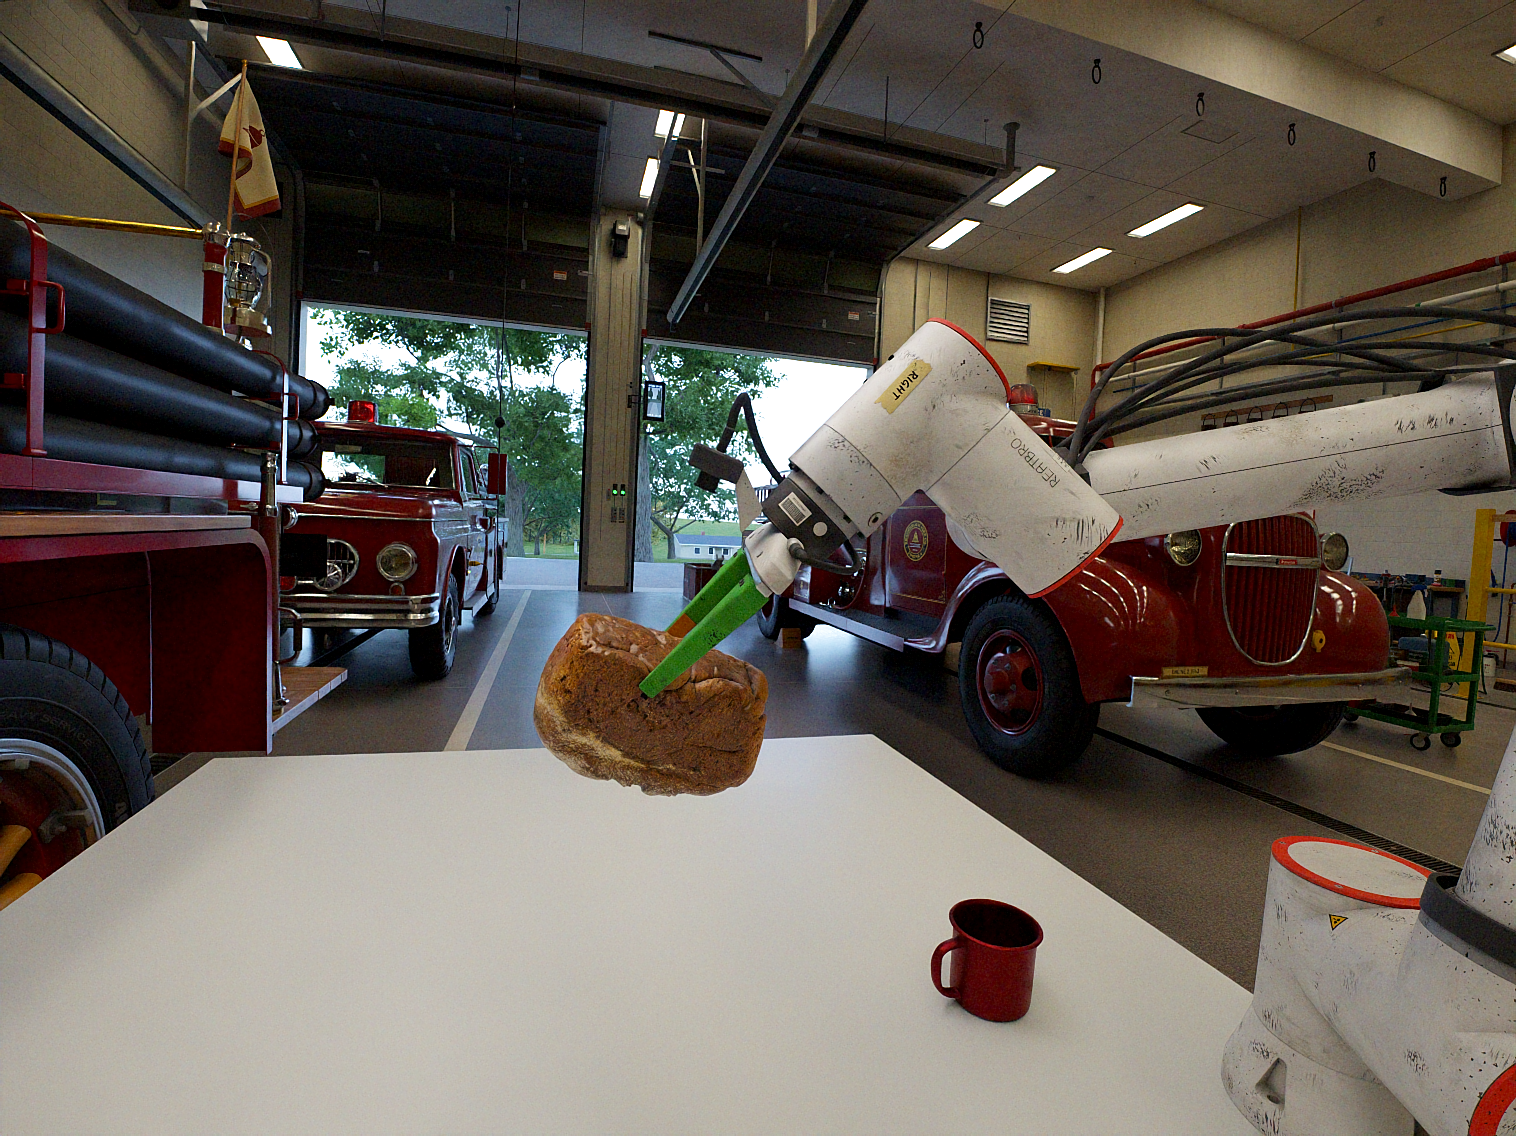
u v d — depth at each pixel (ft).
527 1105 1.681
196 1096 1.621
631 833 3.247
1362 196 29.096
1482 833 1.297
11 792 3.541
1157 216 33.775
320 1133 1.554
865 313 40.243
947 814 3.639
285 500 7.208
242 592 6.034
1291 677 9.681
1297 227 31.955
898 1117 1.700
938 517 15.257
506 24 22.546
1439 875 1.394
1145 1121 1.699
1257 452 1.605
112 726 4.085
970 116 26.576
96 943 2.164
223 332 6.979
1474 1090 1.120
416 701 13.980
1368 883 1.616
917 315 41.390
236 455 6.286
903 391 1.419
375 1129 1.578
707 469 1.474
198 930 2.284
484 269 34.462
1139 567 11.124
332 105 26.259
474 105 26.093
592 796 3.660
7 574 4.233
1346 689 10.012
